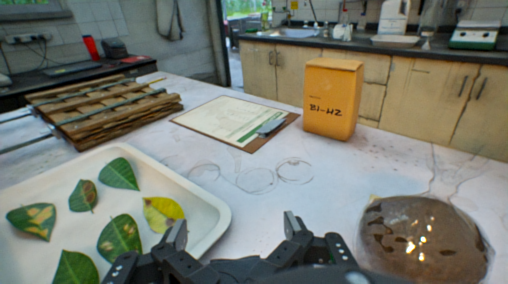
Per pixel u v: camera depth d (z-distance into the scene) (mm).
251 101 813
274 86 2051
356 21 2032
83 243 368
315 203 417
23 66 1954
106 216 410
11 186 499
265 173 492
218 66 3417
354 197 424
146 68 2081
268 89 2109
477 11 1562
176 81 1044
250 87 2239
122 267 141
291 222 190
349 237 357
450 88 1280
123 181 480
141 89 852
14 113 827
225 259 148
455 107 1303
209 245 333
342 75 507
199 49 3155
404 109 1471
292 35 2229
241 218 398
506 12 1491
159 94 800
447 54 1212
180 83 1017
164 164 535
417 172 471
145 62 2041
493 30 1235
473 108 1256
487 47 1190
